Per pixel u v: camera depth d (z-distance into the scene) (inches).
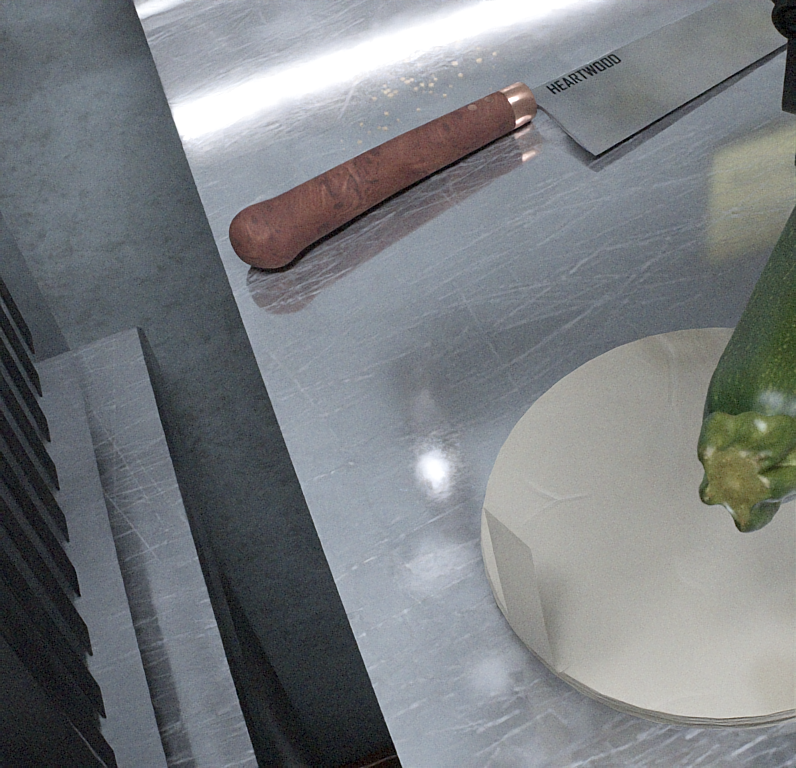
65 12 27.74
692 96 21.64
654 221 20.11
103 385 30.34
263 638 43.95
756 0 22.90
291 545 41.23
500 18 24.27
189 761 23.74
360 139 22.71
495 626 16.16
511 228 20.59
